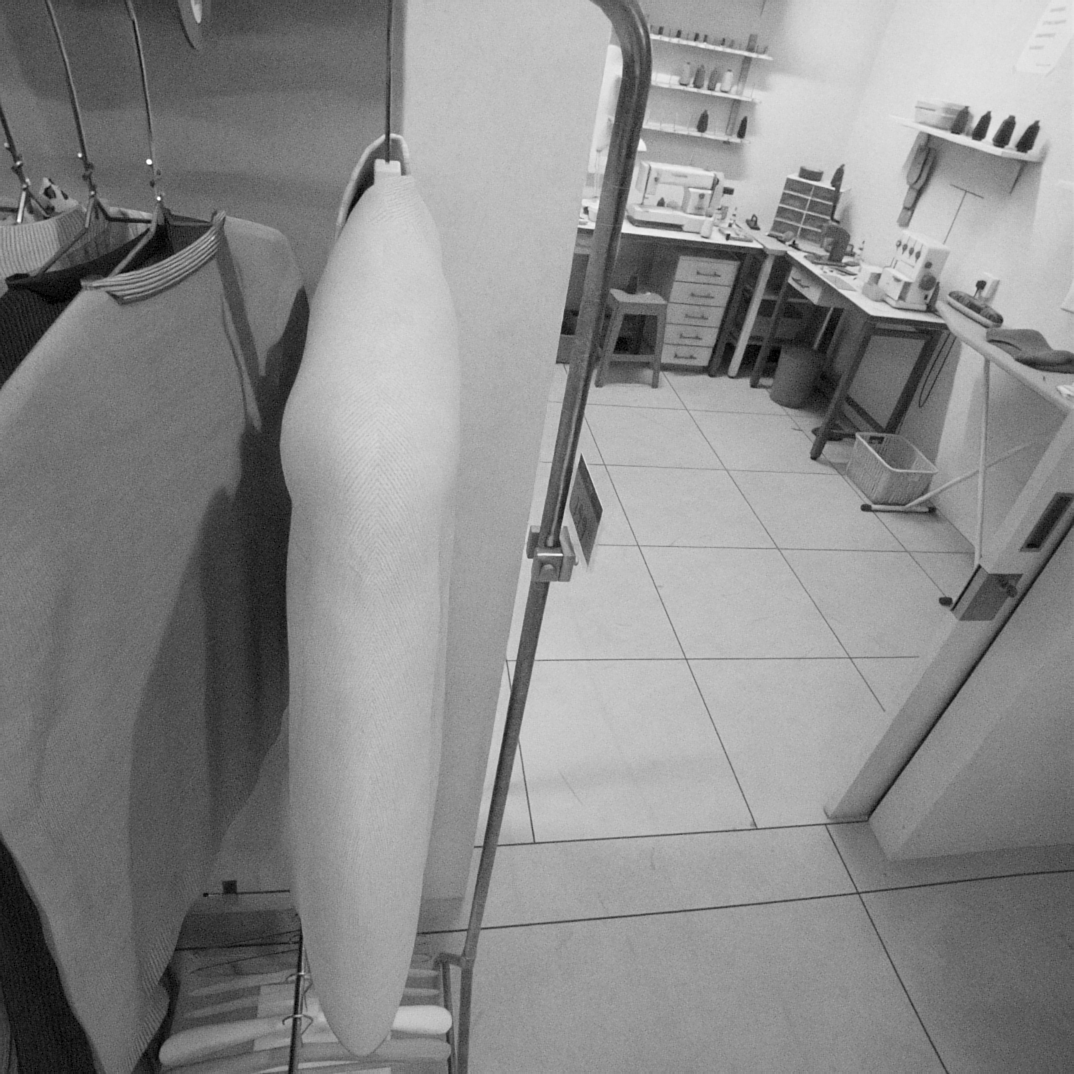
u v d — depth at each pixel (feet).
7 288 1.397
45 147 2.284
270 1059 3.193
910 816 6.029
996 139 9.672
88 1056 2.002
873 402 12.911
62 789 1.447
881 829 6.378
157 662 1.766
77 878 1.551
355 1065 3.436
